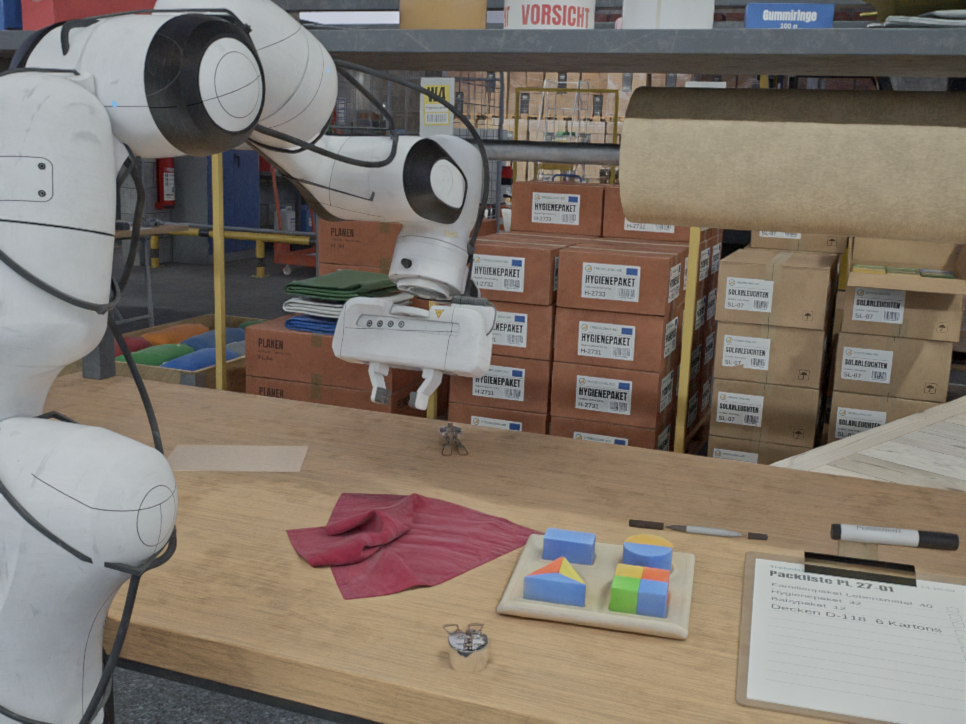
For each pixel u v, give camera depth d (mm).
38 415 770
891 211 1113
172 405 1653
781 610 986
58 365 757
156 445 866
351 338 1240
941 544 1156
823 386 3687
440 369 1181
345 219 1212
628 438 3652
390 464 1396
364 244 4555
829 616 977
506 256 3680
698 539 1169
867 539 1168
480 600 994
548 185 4219
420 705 834
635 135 1184
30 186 707
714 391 3534
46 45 805
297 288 4075
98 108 747
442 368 1176
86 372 1805
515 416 3795
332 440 1495
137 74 757
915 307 3257
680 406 3593
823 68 1182
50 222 713
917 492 1359
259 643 895
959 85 8597
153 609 951
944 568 1112
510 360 3766
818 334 3382
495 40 1128
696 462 1453
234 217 10594
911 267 3664
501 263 3690
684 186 1178
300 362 4087
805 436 3452
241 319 5523
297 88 923
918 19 996
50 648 740
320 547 1104
